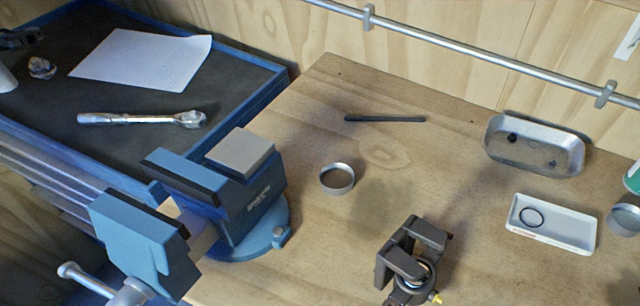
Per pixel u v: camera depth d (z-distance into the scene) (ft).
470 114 2.774
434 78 2.850
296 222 2.153
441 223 2.214
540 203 2.318
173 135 2.717
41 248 4.258
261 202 1.974
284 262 2.008
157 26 3.451
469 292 1.981
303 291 1.924
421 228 1.704
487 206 2.307
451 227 2.203
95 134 2.674
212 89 3.023
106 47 3.234
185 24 3.610
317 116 2.655
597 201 2.386
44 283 4.457
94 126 2.716
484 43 2.491
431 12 2.494
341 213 2.208
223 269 1.963
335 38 2.977
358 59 3.028
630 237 2.245
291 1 2.905
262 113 2.636
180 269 1.623
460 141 2.609
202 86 3.035
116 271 5.063
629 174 2.437
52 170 2.724
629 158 2.636
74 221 4.047
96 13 3.511
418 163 2.468
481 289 1.995
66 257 4.575
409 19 2.596
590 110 2.509
